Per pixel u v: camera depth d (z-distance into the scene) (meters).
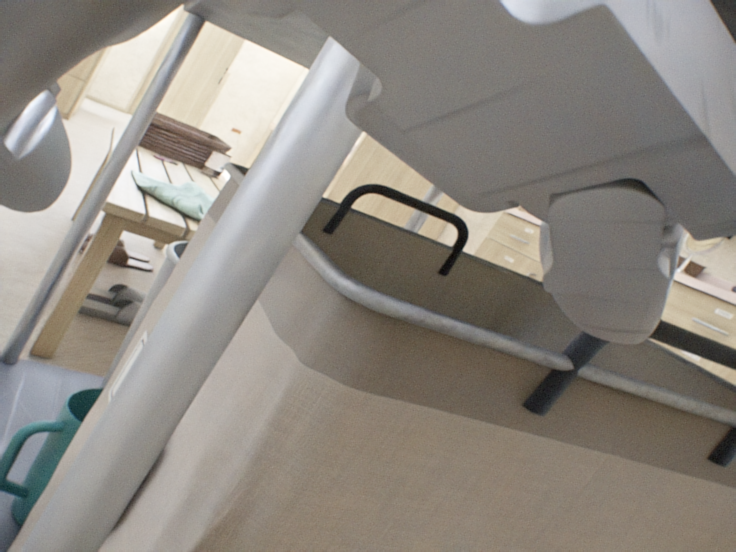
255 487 0.300
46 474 0.702
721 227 0.069
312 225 0.626
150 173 1.807
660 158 0.061
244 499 0.301
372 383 0.285
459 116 0.060
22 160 0.140
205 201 1.614
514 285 0.715
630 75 0.052
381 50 0.054
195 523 0.309
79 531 0.236
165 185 1.683
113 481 0.232
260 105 7.320
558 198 0.069
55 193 0.159
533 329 0.703
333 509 0.306
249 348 0.335
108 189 0.974
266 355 0.312
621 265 0.079
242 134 7.389
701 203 0.066
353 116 0.066
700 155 0.060
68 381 1.056
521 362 0.304
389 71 0.056
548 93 0.056
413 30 0.052
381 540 0.324
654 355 0.566
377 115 0.065
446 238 3.847
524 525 0.350
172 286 0.537
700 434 0.359
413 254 0.668
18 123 0.138
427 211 0.651
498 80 0.055
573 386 0.319
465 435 0.314
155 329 0.226
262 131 7.437
